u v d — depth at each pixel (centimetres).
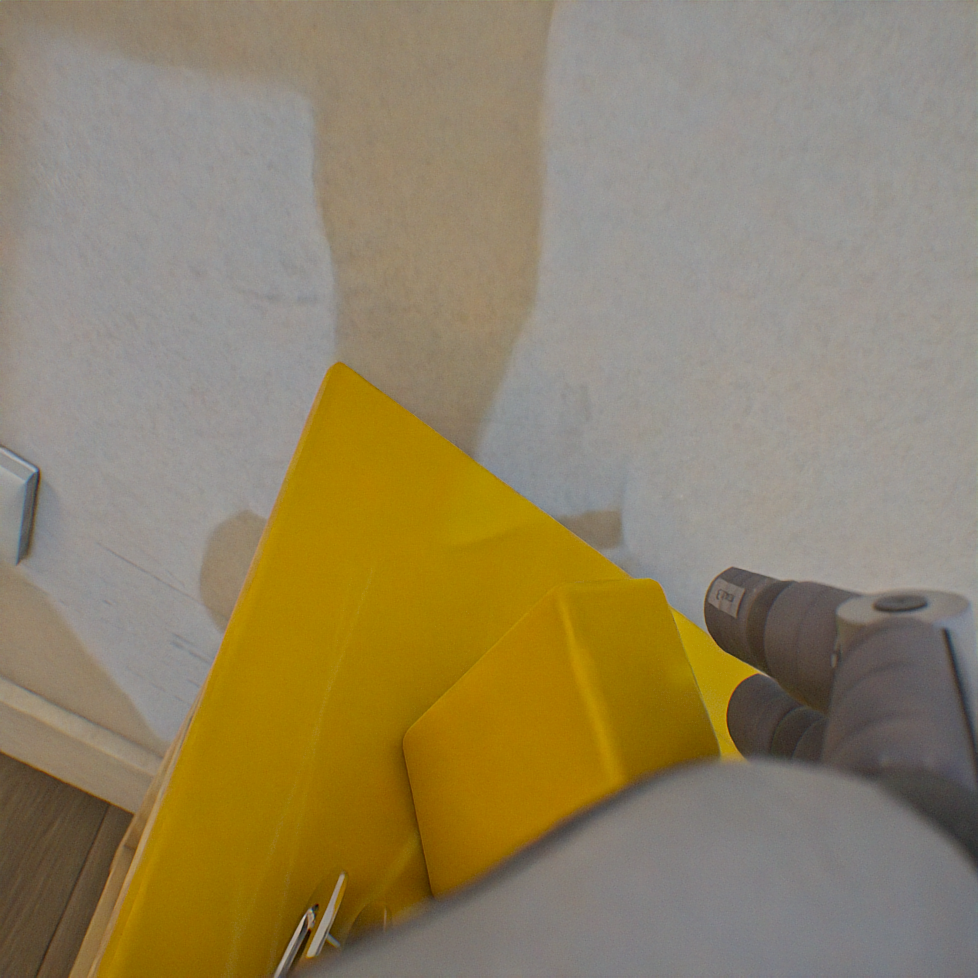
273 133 25.1
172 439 35.3
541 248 26.3
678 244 25.4
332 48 23.1
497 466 33.2
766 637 11.6
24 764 59.9
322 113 24.5
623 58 22.0
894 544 32.4
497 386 30.4
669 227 25.1
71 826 59.9
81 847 59.6
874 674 7.2
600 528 34.6
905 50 20.7
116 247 29.0
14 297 31.4
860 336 26.4
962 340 25.9
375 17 22.4
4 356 33.7
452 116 23.9
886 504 31.1
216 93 24.6
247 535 39.0
